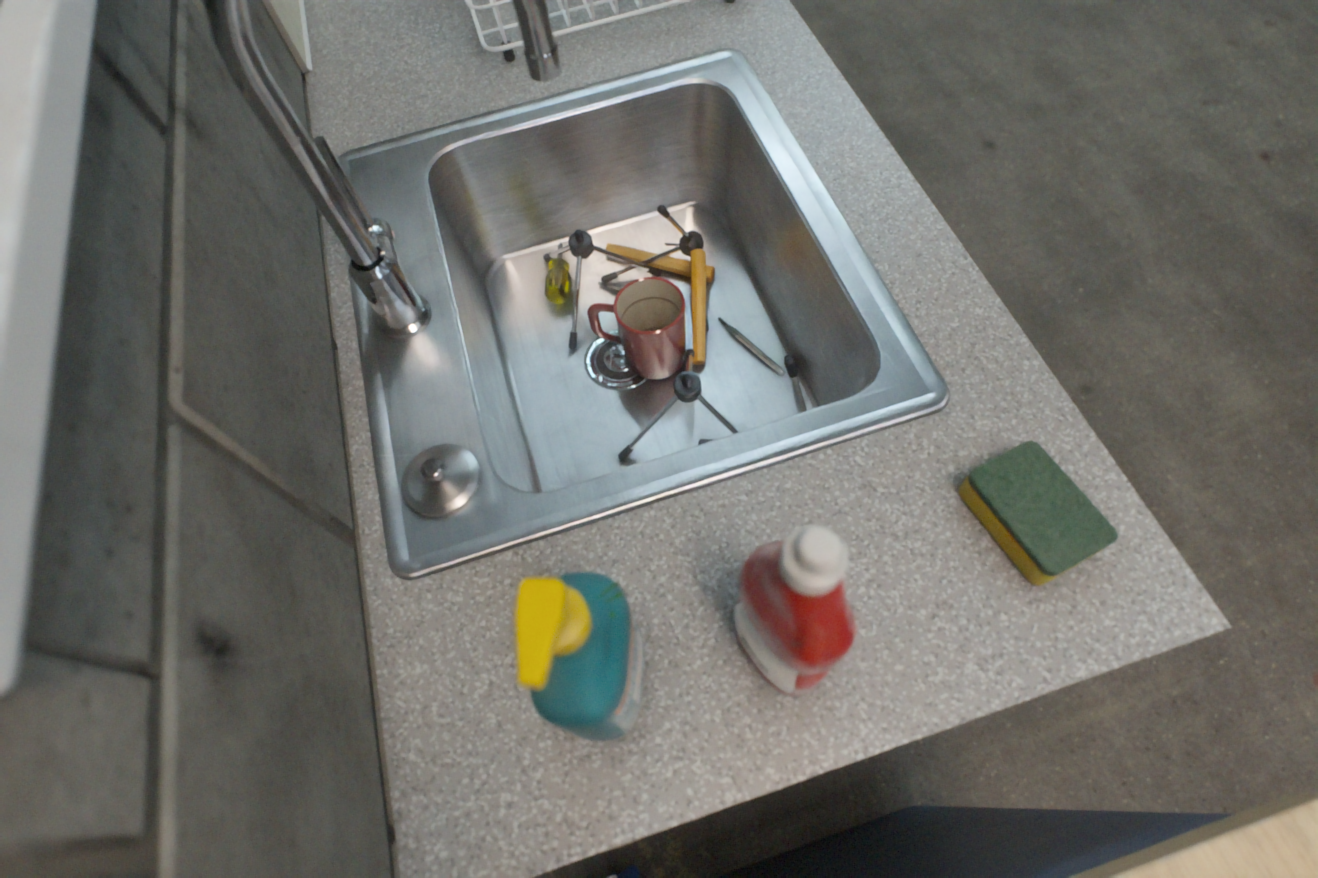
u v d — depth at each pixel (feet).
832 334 2.312
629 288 2.546
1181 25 7.072
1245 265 5.683
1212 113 6.483
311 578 1.571
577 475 2.549
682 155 2.911
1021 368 1.977
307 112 2.792
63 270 0.980
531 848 1.522
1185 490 4.861
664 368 2.644
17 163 0.966
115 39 1.453
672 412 2.641
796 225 2.352
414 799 1.584
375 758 1.605
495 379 2.474
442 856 1.528
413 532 1.876
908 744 4.263
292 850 1.195
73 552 0.929
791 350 2.711
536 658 1.009
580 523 1.851
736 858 4.057
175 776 0.984
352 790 1.457
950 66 7.047
